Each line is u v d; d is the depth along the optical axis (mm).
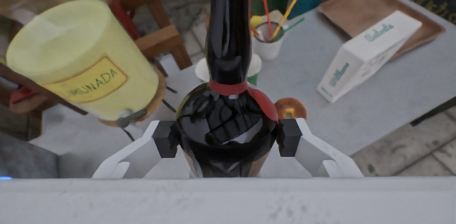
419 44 504
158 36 610
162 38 603
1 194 62
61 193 61
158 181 65
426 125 1185
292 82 524
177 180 65
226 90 83
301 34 602
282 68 550
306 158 94
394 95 468
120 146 501
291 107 460
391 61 514
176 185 63
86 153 504
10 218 55
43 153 467
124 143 503
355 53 343
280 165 427
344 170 74
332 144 433
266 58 557
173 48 649
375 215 52
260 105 91
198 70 488
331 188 60
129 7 772
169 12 2071
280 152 104
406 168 1090
